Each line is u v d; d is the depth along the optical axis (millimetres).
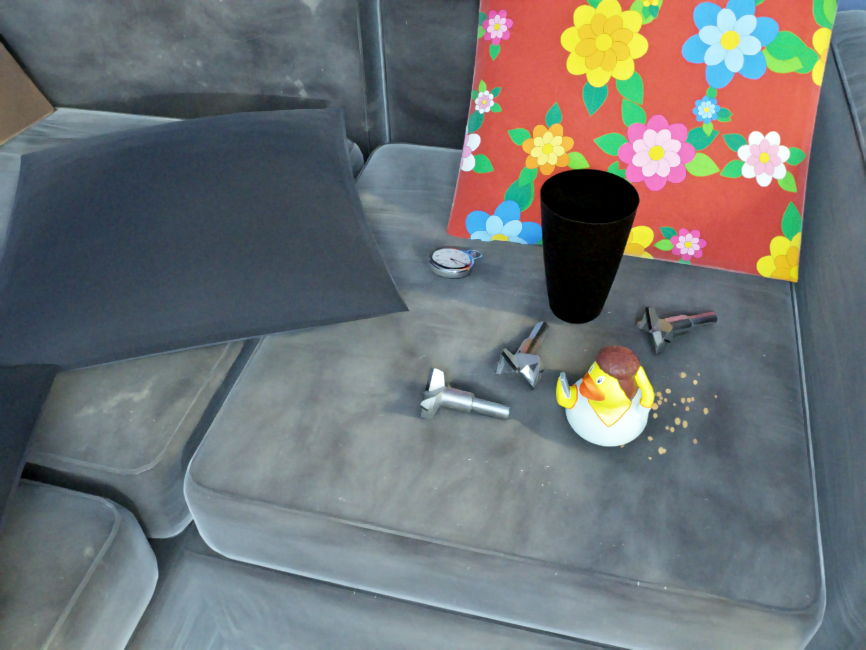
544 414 726
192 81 1146
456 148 1092
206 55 1111
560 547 634
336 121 1004
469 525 650
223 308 739
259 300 743
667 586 613
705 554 623
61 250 768
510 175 867
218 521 698
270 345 811
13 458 631
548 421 720
